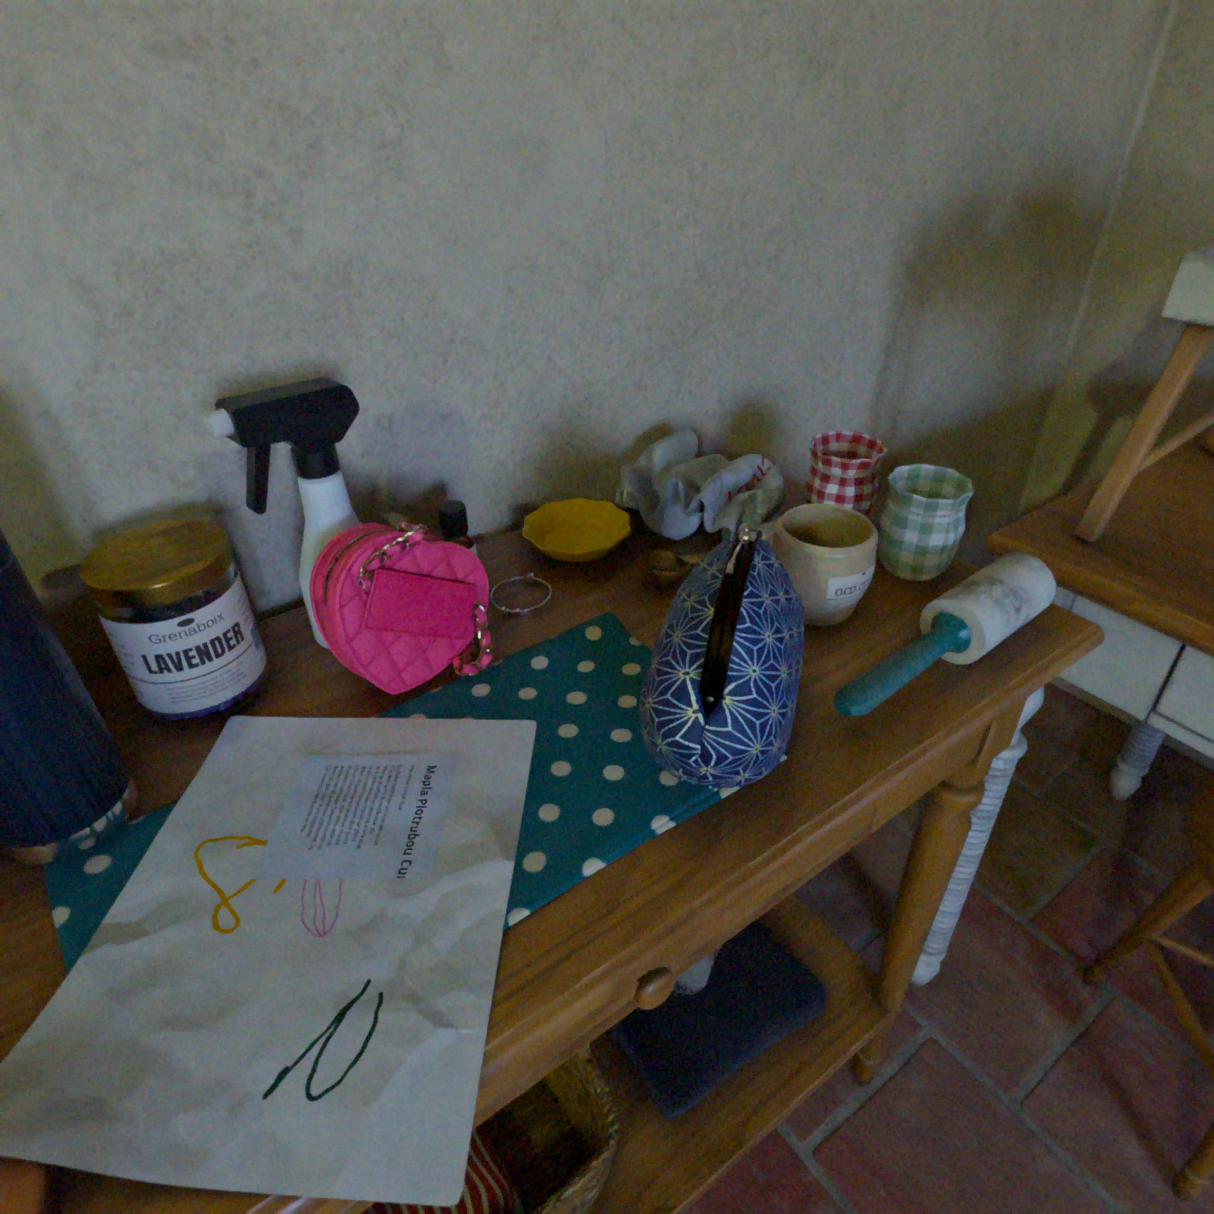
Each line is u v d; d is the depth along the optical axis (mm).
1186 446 926
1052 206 1110
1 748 416
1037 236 1121
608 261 732
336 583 519
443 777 512
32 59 452
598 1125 782
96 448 557
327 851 467
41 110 464
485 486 763
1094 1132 1017
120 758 487
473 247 651
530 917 432
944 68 871
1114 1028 1122
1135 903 1282
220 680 550
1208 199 1102
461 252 647
